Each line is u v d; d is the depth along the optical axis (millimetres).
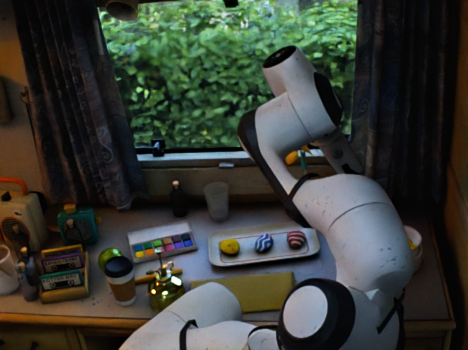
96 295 1477
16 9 1454
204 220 1710
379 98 1437
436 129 1502
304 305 785
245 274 1494
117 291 1403
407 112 1486
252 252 1559
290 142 1061
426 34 1364
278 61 1085
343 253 858
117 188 1667
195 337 961
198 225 1692
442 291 1364
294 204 955
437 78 1435
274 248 1564
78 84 1549
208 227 1679
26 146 1785
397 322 867
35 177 1836
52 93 1594
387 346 840
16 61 1651
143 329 1020
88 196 1768
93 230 1633
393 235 840
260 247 1545
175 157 1761
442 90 1426
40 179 1837
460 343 1350
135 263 1573
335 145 1189
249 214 1714
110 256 1516
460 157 1400
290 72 1072
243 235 1624
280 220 1674
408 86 1451
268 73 1101
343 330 769
